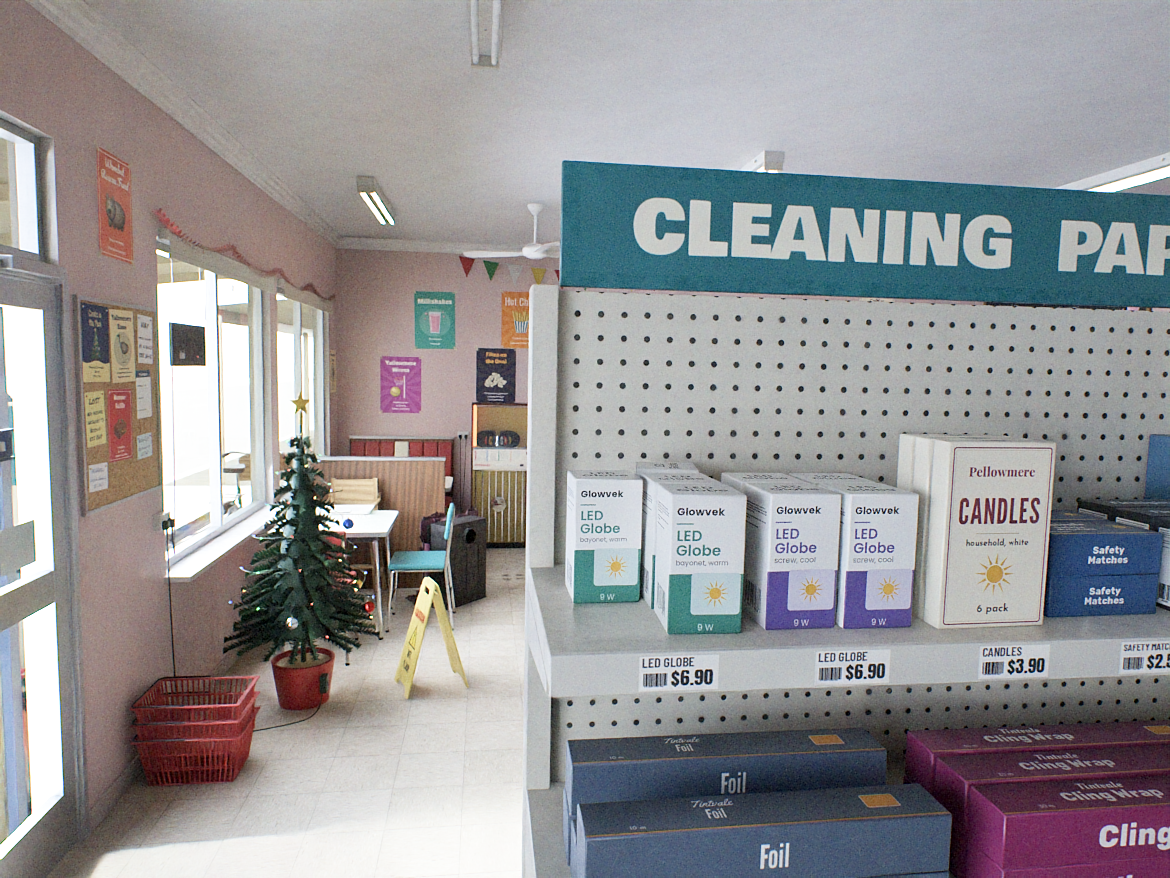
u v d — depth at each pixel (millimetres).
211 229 4267
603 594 704
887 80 3320
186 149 3900
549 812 805
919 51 3016
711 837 611
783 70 3234
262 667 4621
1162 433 928
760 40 2946
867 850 632
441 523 5787
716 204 825
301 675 4020
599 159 4671
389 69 3314
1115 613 699
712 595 625
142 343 3384
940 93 3460
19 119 2499
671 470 768
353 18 2831
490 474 7659
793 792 669
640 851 604
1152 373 919
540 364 806
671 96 3569
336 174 5179
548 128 4086
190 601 4005
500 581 6577
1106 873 665
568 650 585
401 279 7954
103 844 2907
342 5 2730
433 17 2809
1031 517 655
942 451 646
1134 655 641
